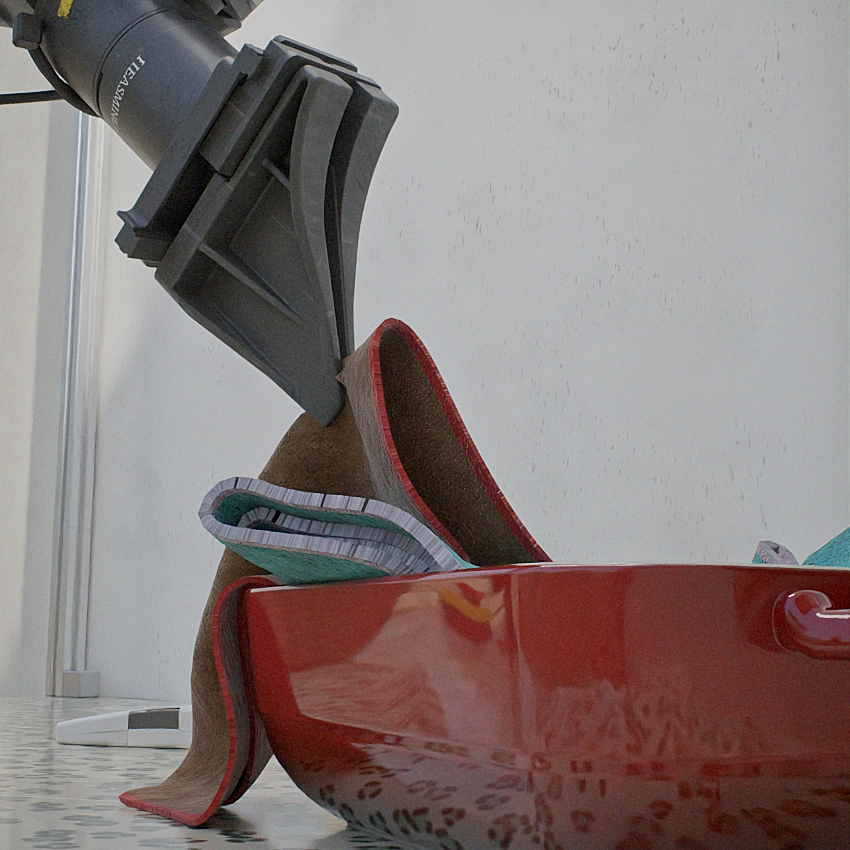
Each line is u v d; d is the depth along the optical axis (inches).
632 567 11.90
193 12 21.11
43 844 16.60
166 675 54.05
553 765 12.23
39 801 20.88
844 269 37.81
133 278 60.06
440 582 13.87
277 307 19.41
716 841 12.01
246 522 17.09
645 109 43.17
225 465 53.71
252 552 16.65
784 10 40.23
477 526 18.13
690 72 42.57
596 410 42.66
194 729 21.72
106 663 57.25
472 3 48.59
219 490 16.95
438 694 13.94
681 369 41.15
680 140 42.39
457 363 46.50
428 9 50.04
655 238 42.27
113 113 20.65
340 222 19.72
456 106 48.32
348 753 16.32
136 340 59.33
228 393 54.25
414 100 49.86
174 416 56.01
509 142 46.77
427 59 49.70
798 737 12.13
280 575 17.82
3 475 67.30
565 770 12.17
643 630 11.83
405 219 49.34
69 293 60.01
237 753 18.31
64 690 56.30
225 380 54.47
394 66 50.85
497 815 13.30
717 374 40.56
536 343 44.85
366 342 18.14
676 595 11.83
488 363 45.76
